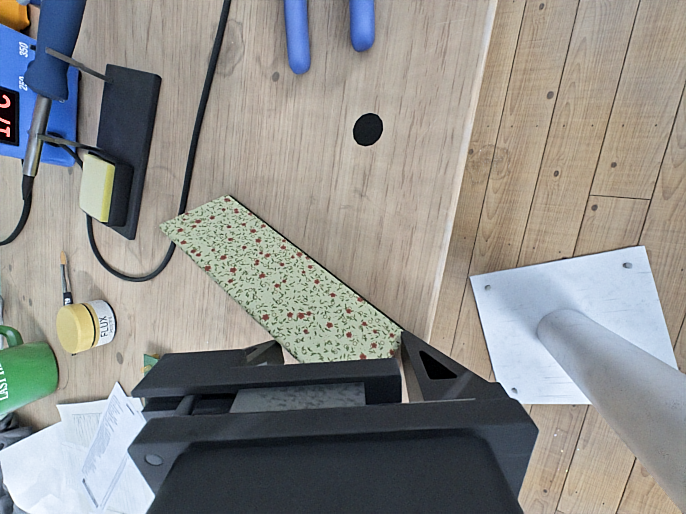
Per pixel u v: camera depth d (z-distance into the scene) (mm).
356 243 153
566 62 789
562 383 838
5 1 278
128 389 268
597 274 784
